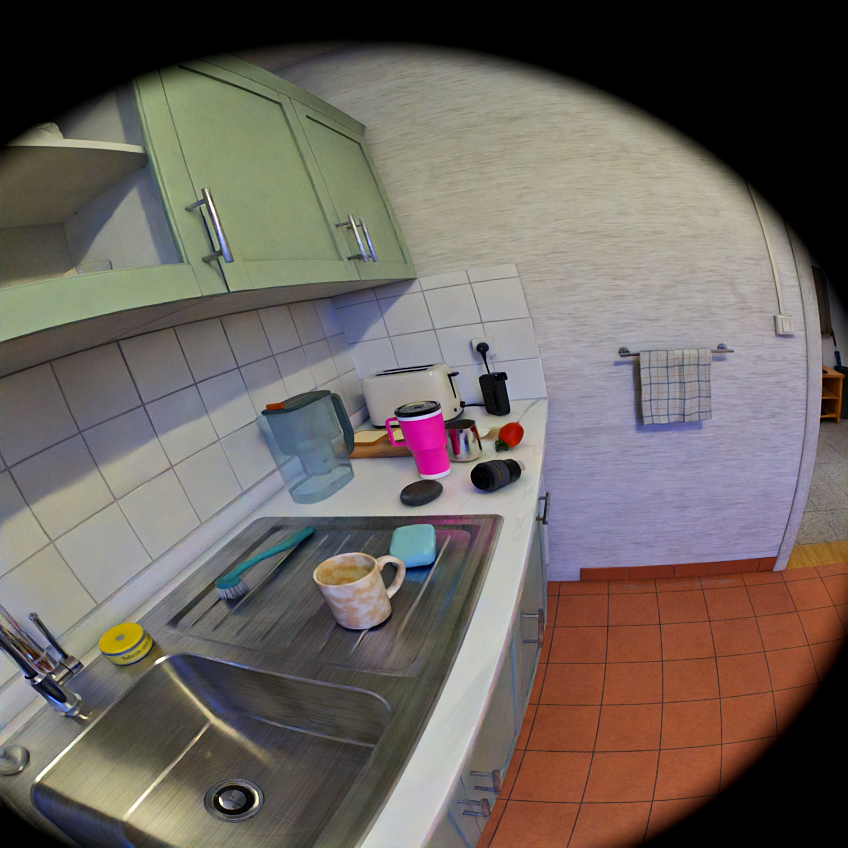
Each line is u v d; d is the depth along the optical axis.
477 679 0.436
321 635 0.579
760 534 1.258
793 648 0.905
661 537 1.454
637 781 0.762
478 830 0.647
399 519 0.834
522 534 0.689
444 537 0.749
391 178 1.136
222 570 0.797
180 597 0.733
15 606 0.532
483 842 0.732
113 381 0.733
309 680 0.492
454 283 1.279
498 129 0.912
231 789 0.470
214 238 0.532
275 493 1.112
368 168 1.079
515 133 0.903
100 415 0.709
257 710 0.600
